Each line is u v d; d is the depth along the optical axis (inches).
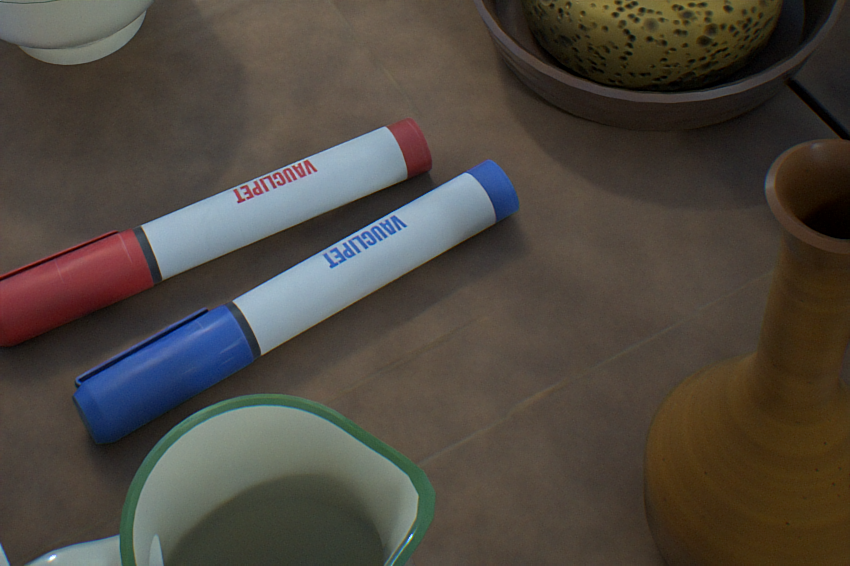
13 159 20.75
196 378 17.96
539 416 17.88
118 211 20.09
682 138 20.03
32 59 21.79
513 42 19.84
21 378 18.75
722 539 15.45
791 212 12.77
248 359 18.21
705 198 19.46
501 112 20.53
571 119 20.36
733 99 19.29
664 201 19.48
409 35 21.46
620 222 19.35
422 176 20.01
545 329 18.54
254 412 14.13
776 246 18.97
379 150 19.52
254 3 22.07
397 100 20.79
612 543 16.94
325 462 14.35
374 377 18.34
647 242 19.14
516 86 20.77
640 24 19.37
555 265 19.05
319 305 18.40
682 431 15.79
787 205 12.82
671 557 16.32
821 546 15.21
